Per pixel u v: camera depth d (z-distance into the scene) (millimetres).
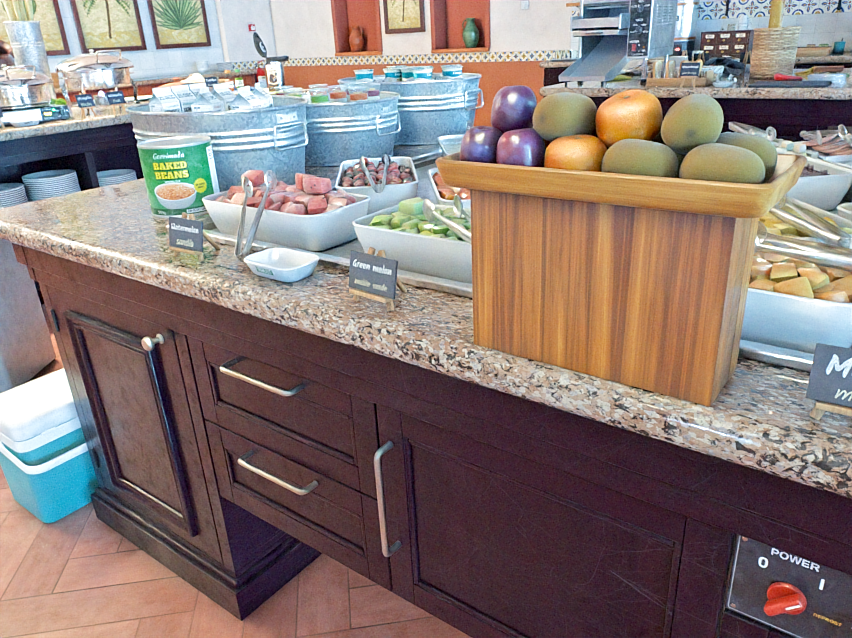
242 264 1126
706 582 786
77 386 1759
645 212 613
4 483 2151
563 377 719
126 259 1210
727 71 4009
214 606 1637
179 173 1418
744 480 684
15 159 3414
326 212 1167
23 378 2752
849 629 702
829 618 711
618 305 662
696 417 638
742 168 547
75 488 1987
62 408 1905
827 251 777
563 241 675
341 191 1274
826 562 675
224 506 1501
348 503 1184
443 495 1031
